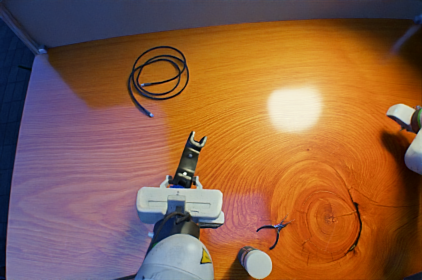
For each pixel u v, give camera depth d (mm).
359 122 851
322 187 772
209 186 781
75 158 822
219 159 812
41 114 886
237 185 780
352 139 829
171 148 829
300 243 714
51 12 838
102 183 790
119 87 920
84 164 814
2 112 1832
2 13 757
